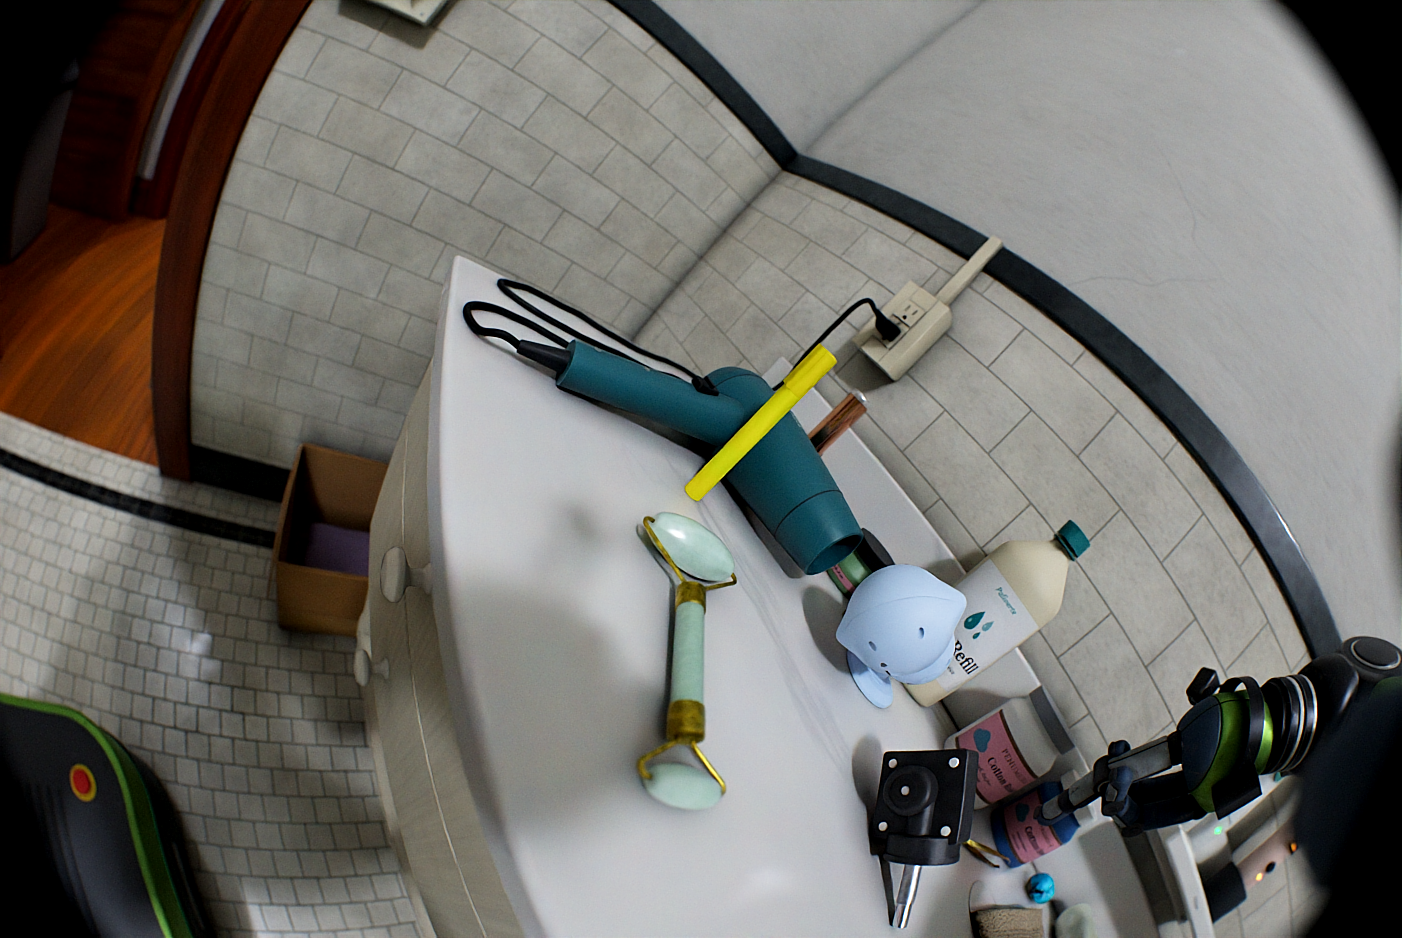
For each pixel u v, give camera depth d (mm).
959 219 484
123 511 348
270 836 307
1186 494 252
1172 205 252
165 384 389
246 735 396
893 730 269
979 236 447
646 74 500
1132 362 304
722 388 373
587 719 135
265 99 232
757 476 332
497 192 565
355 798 488
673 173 665
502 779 99
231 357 476
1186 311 258
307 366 592
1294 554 132
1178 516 256
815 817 162
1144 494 288
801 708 221
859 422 538
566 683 141
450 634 129
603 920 80
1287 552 140
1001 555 316
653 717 155
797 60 547
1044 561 286
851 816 175
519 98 458
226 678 426
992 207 449
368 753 573
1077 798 150
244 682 455
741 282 735
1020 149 415
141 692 245
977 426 433
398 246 547
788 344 639
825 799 175
